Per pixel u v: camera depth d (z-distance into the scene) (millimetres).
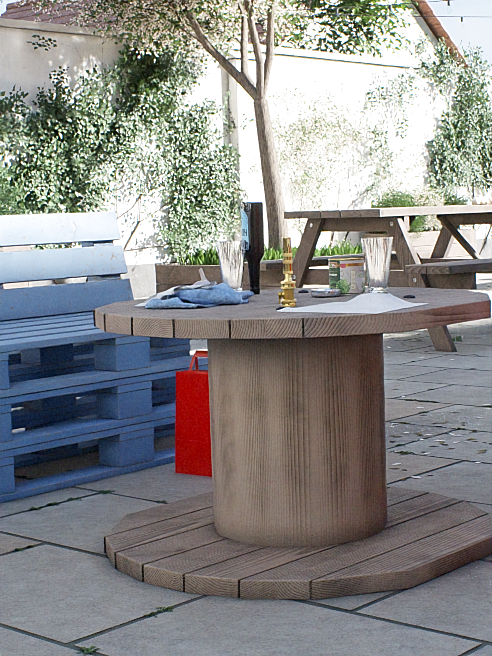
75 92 10978
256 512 2806
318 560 2672
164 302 2796
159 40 11637
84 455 4134
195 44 11437
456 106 15394
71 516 3305
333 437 2775
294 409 2756
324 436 2767
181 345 4475
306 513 2777
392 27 16270
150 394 3886
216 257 10873
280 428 2762
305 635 2325
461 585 2596
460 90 15279
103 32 10658
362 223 7044
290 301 2743
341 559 2674
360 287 3045
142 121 11423
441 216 7547
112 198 11343
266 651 2248
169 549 2799
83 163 10948
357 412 2800
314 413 2755
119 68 11199
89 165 10964
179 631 2371
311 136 13137
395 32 16413
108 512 3336
